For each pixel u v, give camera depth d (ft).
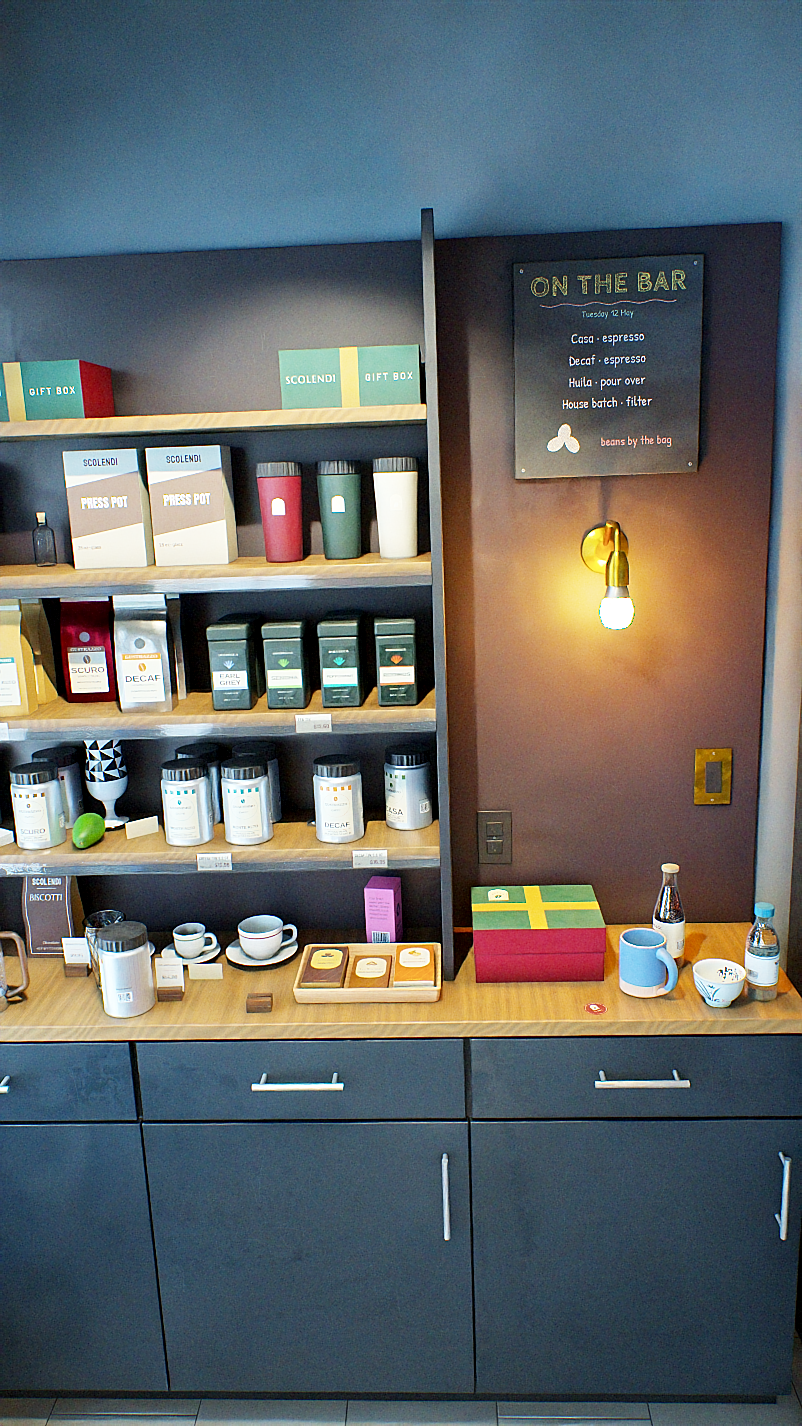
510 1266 6.373
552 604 6.673
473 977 6.506
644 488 6.480
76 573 5.997
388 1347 6.553
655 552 6.568
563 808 6.988
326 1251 6.407
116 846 6.489
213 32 6.036
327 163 6.171
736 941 6.849
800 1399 6.861
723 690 6.754
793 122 6.011
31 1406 7.031
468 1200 6.278
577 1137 6.145
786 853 7.040
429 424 5.702
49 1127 6.289
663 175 6.106
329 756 6.499
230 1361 6.632
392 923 6.837
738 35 5.920
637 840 7.017
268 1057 6.112
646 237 6.145
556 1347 6.496
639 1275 6.347
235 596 6.752
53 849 6.480
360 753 6.962
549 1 5.923
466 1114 6.212
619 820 6.990
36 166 6.246
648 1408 6.845
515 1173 6.220
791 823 6.990
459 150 6.123
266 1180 6.308
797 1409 6.792
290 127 6.135
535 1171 6.211
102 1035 6.116
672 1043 5.975
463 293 6.262
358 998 6.231
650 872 7.066
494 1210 6.286
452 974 6.462
